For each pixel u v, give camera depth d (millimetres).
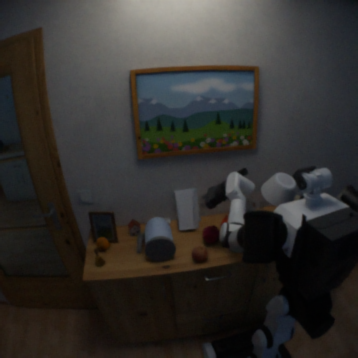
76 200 1473
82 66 1134
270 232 707
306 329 759
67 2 948
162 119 1326
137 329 1502
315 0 1100
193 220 1528
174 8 1070
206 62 1232
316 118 1480
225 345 1418
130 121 1316
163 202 1578
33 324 1702
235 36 1182
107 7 1010
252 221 722
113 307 1349
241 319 1643
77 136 1299
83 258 1671
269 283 1477
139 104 1268
